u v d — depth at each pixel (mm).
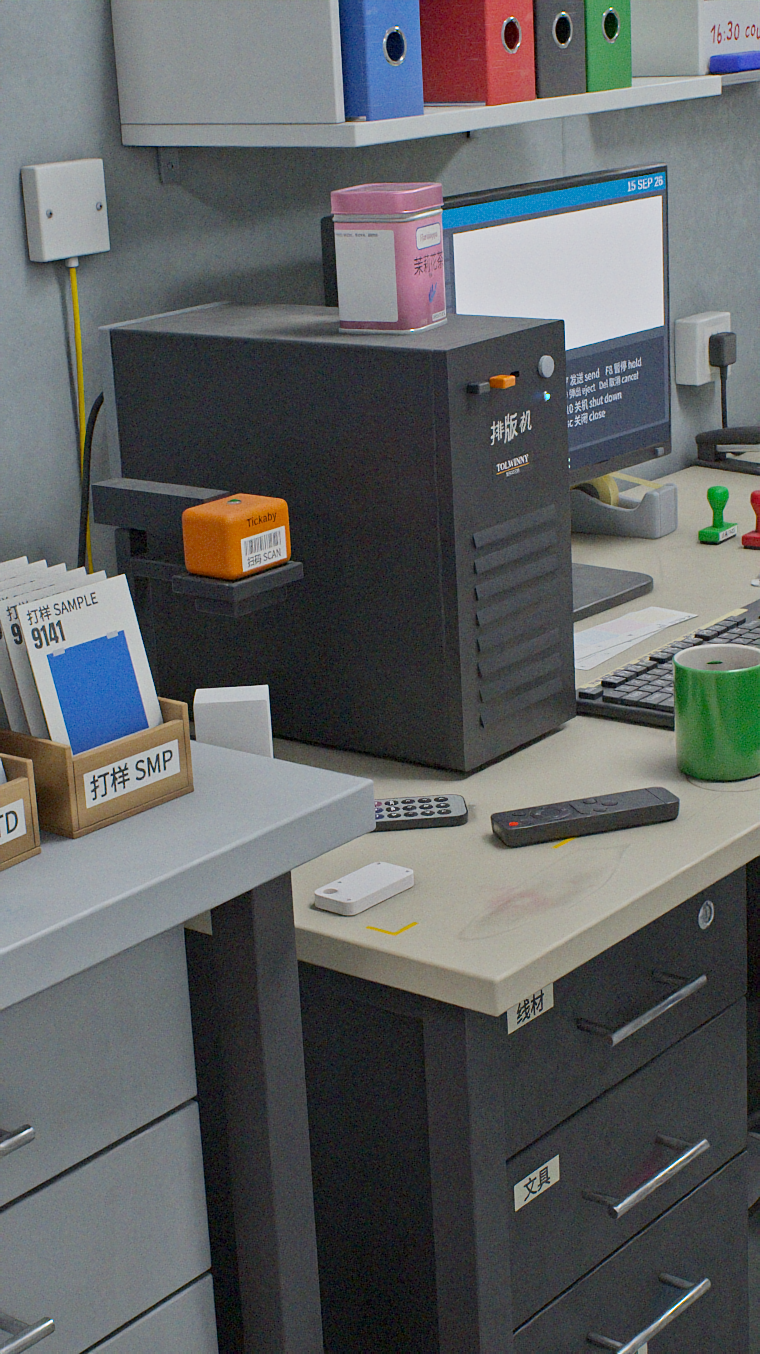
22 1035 1429
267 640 2045
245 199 2388
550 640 2020
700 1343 2089
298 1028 1569
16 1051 1427
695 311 3090
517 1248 1829
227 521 1828
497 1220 1702
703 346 3050
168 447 2056
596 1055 1880
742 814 1841
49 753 1429
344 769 1995
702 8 2504
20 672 1446
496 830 1811
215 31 2133
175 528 1899
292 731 2055
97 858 1403
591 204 2453
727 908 2014
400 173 2575
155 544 2097
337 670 2004
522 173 2749
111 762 1449
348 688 2002
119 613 1483
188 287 2342
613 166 2894
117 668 1478
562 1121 1861
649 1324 1937
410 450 1893
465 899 1704
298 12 2067
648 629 2353
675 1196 2015
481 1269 1695
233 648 2072
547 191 2394
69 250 2181
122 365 2064
